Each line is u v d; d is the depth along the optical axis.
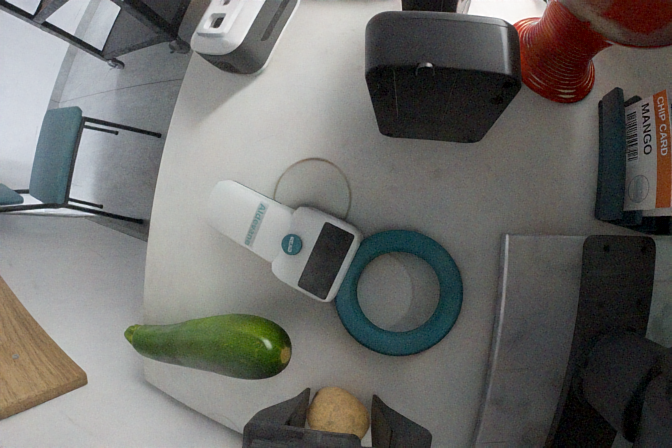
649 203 0.123
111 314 0.403
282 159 0.223
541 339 0.167
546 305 0.166
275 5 0.189
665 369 0.074
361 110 0.209
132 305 0.468
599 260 0.149
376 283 0.206
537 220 0.181
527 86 0.178
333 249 0.188
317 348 0.216
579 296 0.160
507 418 0.170
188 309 0.243
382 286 0.205
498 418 0.171
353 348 0.210
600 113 0.162
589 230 0.171
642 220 0.145
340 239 0.187
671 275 0.139
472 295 0.191
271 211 0.198
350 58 0.211
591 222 0.170
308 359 0.217
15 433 0.112
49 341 0.234
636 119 0.134
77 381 0.208
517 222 0.184
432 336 0.178
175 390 0.251
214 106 0.239
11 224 0.649
